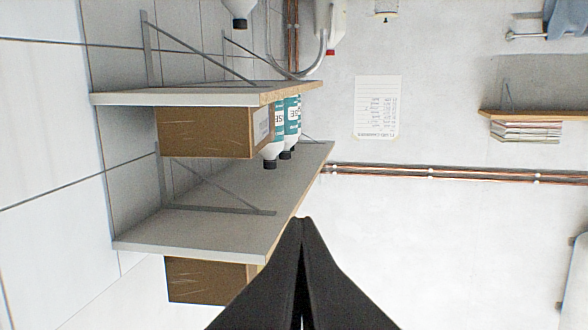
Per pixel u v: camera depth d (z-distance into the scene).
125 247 0.636
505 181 1.678
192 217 0.737
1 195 0.447
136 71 0.686
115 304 0.662
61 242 0.537
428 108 1.688
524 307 1.833
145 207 0.732
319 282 0.071
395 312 1.987
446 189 1.765
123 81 0.653
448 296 1.901
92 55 0.579
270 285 0.070
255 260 0.589
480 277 1.841
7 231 0.457
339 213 1.908
